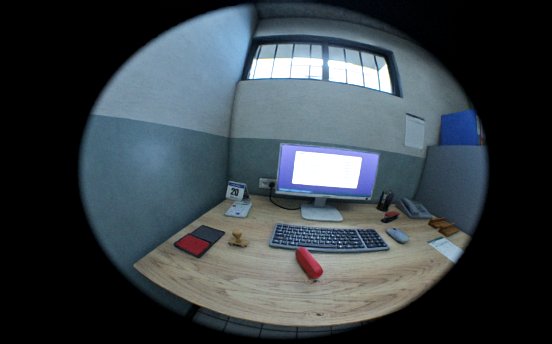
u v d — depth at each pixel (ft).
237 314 0.339
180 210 1.305
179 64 0.777
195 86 1.170
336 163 1.721
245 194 2.357
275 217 1.737
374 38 1.437
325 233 1.295
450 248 0.599
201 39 0.783
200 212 1.718
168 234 1.051
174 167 1.204
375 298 0.409
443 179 1.504
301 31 1.649
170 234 1.081
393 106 1.912
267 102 2.194
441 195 1.495
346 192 1.757
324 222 1.650
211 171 1.978
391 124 2.011
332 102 2.071
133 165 0.701
